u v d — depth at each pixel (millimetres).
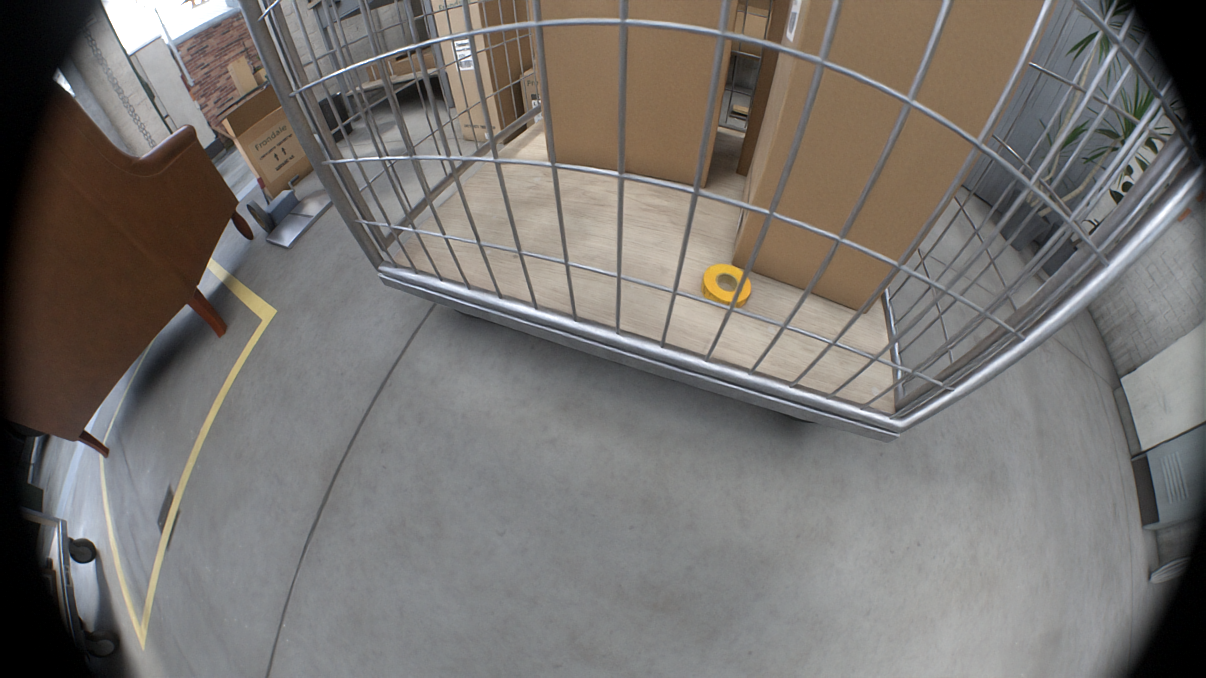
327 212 879
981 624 234
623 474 471
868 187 141
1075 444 368
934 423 484
